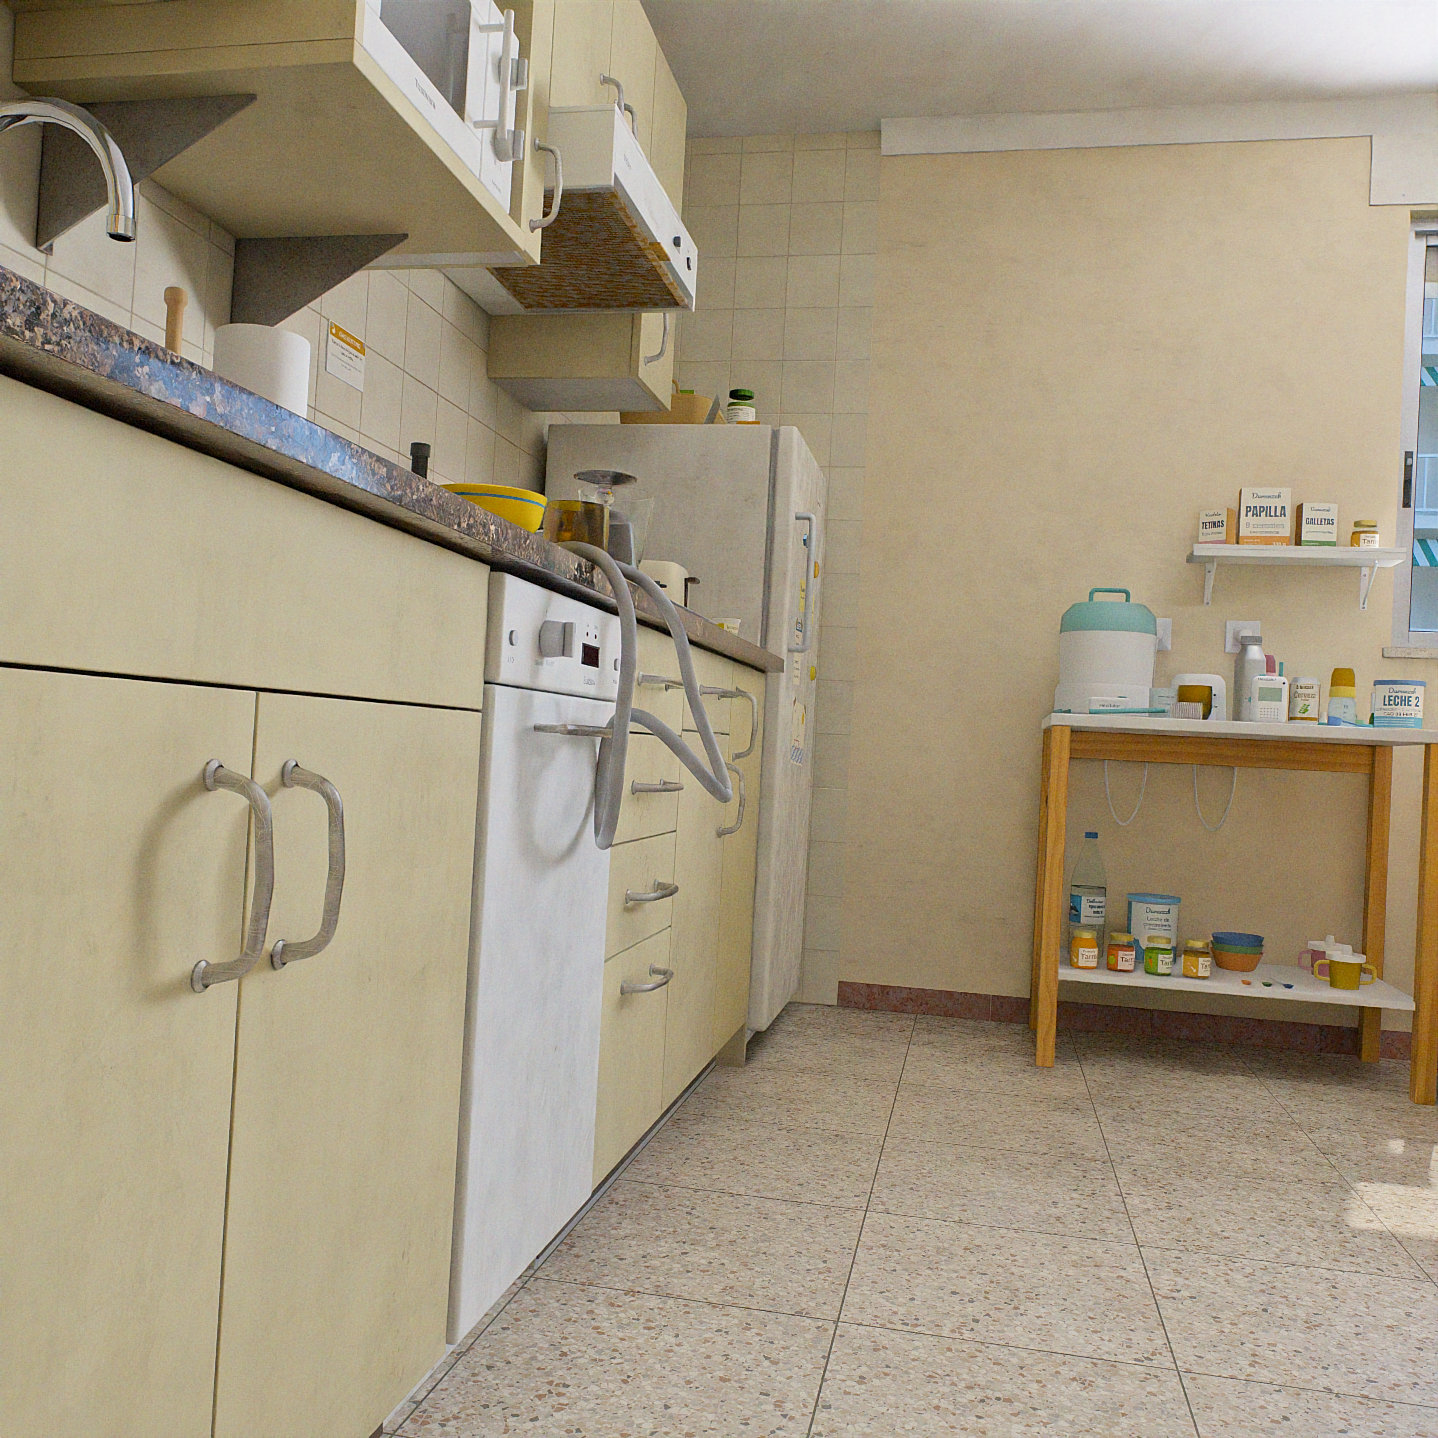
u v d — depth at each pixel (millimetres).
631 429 2963
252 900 874
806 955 3593
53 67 1380
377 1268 1091
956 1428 1355
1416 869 3283
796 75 3349
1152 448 3443
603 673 1603
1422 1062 2824
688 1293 1652
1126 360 3463
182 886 797
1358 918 3308
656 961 2000
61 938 693
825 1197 2034
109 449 711
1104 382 3473
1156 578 3432
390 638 1057
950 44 3164
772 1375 1448
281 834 907
